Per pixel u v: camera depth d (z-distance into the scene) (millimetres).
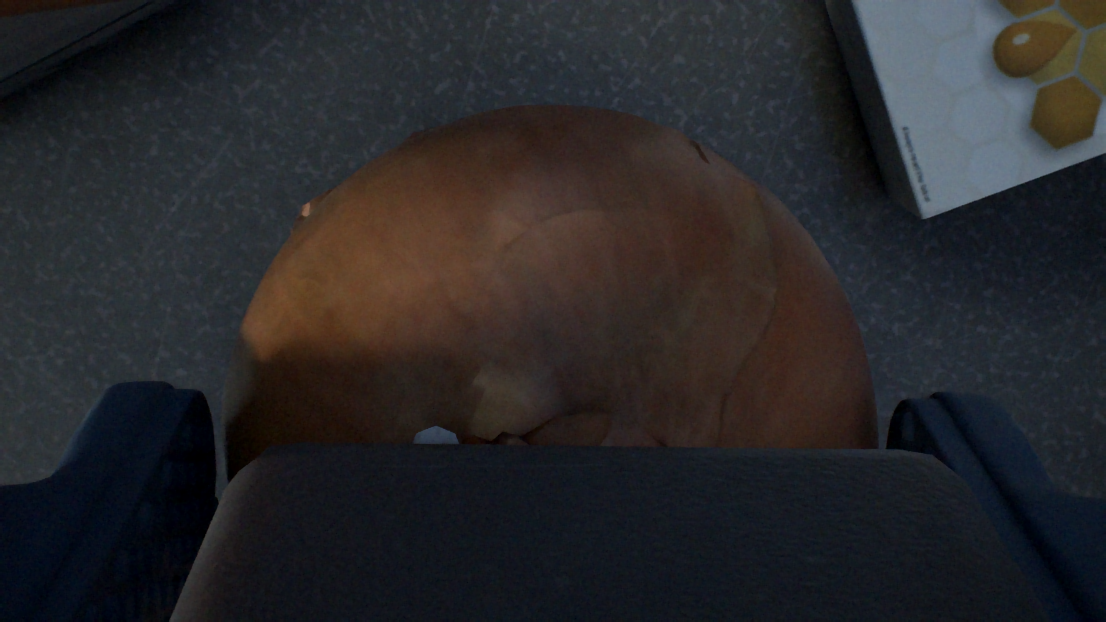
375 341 139
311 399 142
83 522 124
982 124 231
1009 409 267
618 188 146
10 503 126
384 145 254
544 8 248
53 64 230
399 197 148
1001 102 230
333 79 251
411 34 249
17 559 117
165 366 263
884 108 231
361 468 58
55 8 160
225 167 254
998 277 261
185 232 257
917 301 262
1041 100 230
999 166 232
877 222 258
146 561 131
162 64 250
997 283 261
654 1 248
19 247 257
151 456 136
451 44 250
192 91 251
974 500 58
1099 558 120
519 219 142
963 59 228
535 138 152
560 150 150
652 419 139
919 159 232
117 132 252
